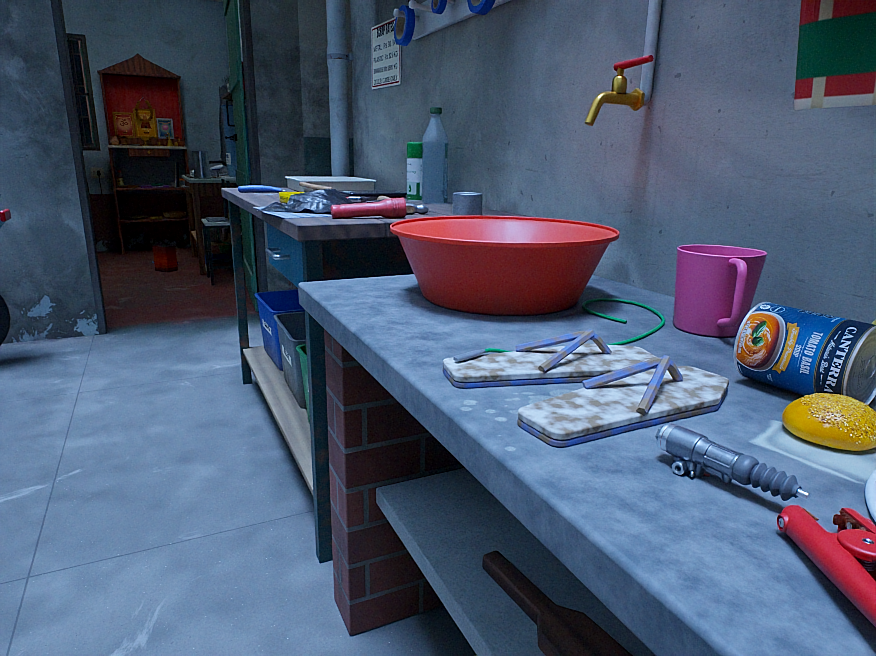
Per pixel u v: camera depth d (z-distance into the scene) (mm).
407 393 671
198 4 5680
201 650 1192
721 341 816
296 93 3329
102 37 5428
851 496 442
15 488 1748
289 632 1241
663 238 1089
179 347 3031
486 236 1187
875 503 418
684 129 1022
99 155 5651
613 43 1151
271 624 1261
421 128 1981
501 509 1096
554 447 509
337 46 2498
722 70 944
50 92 2857
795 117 846
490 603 865
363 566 1199
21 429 2116
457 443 565
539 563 952
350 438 1111
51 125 2892
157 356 2892
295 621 1270
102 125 5600
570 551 416
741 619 321
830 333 581
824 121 811
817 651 301
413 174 1827
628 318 925
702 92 981
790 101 850
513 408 586
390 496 1132
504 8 1472
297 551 1494
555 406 555
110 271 4896
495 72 1539
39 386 2501
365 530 1178
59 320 3119
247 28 3140
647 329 867
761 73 886
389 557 1221
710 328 829
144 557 1462
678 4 1006
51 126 2893
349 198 1754
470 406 589
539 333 838
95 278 3137
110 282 4490
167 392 2463
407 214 1436
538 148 1405
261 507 1676
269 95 3273
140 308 3766
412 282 1159
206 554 1477
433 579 933
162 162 5891
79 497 1709
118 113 5602
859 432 498
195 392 2468
